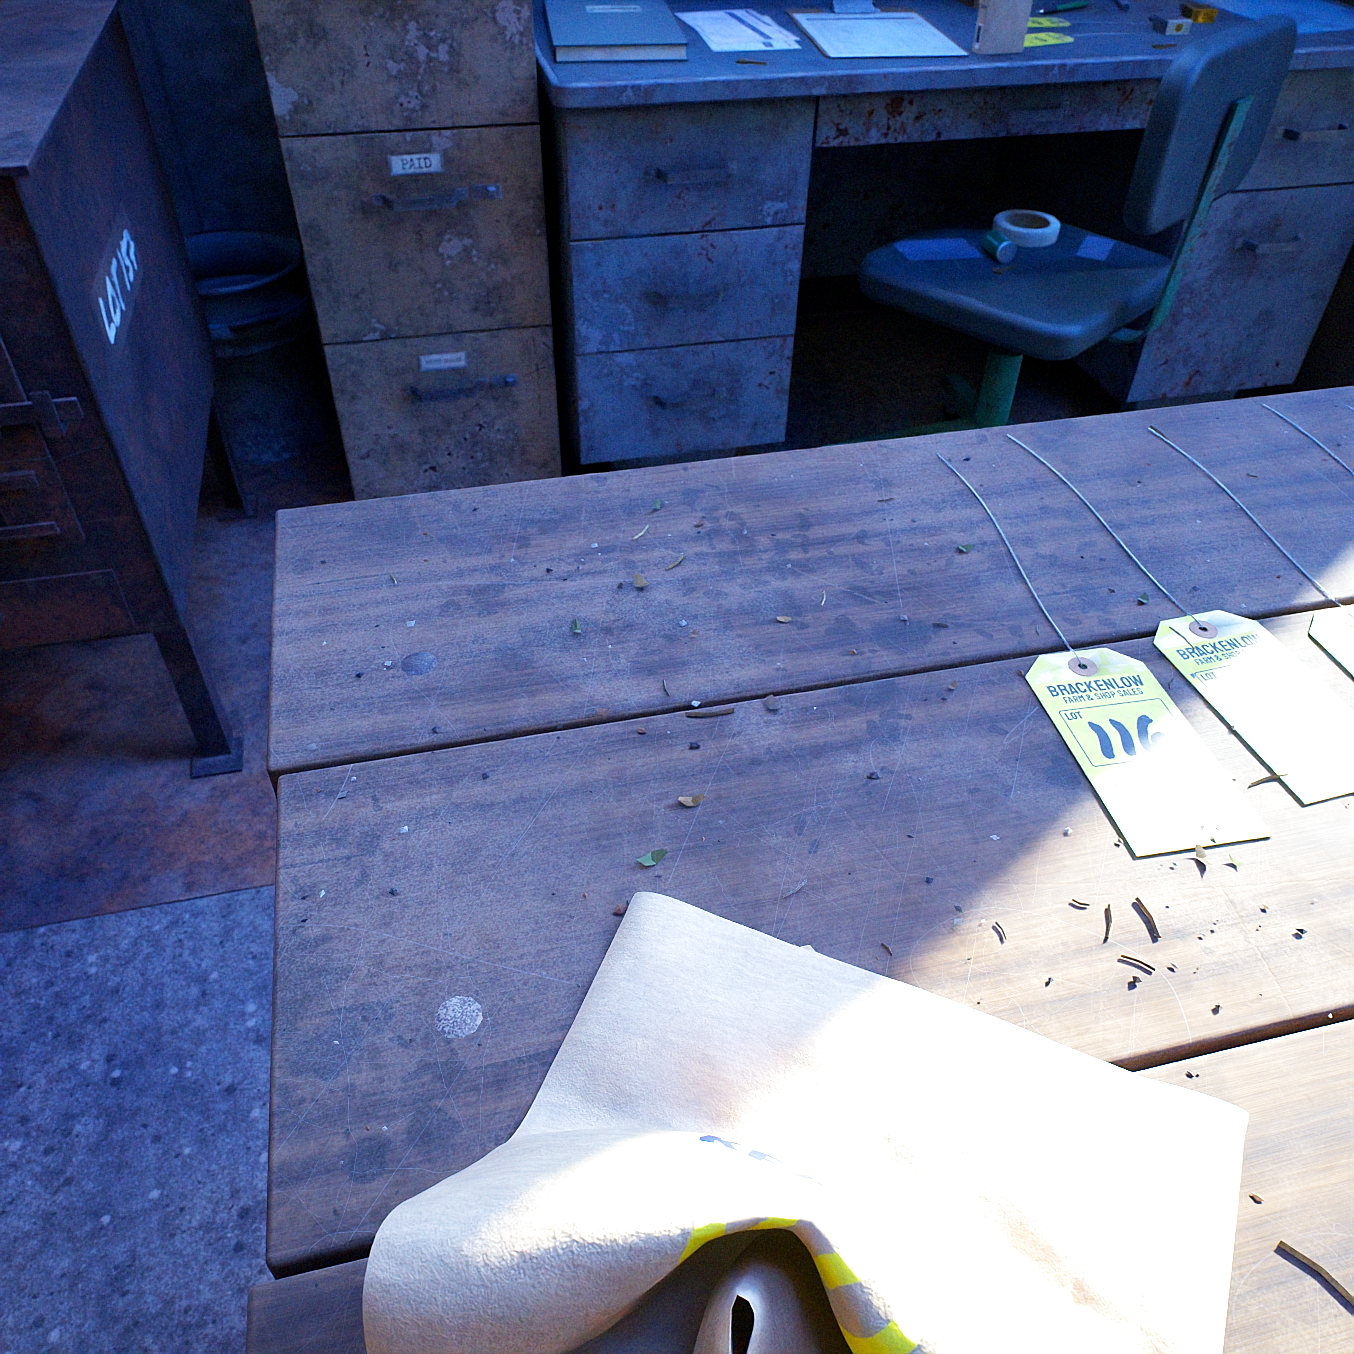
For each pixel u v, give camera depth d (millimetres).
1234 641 542
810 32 1788
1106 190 2164
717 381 1955
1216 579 581
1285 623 555
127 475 1240
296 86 1544
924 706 506
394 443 1939
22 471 1200
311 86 1549
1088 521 619
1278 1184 348
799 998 386
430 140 1631
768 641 537
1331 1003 396
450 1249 264
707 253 1795
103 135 1379
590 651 530
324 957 402
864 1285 256
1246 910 425
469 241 1740
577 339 1839
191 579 1922
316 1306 317
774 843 445
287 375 2117
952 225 1974
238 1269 1106
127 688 1718
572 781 468
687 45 1727
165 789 1567
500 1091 366
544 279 1809
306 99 1558
